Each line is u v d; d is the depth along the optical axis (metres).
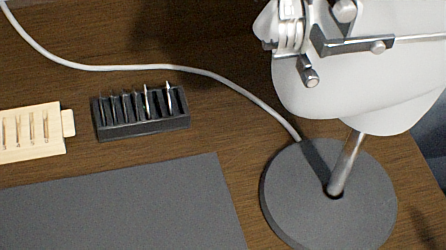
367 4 0.283
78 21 0.629
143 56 0.688
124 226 0.531
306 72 0.290
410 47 0.304
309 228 0.536
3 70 0.652
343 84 0.339
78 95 0.638
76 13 0.619
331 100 0.354
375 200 0.562
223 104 0.648
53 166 0.572
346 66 0.327
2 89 0.635
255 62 0.697
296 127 0.635
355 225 0.541
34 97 0.631
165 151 0.598
